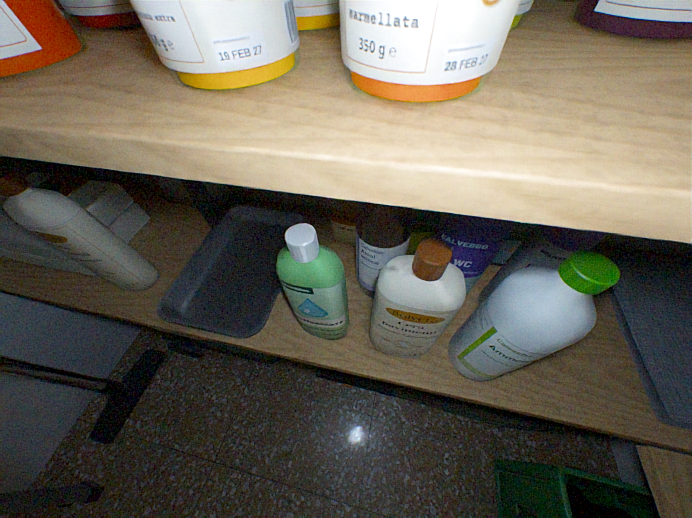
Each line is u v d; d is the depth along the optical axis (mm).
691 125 97
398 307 260
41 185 512
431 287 233
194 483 655
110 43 186
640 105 107
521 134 97
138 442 710
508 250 443
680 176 80
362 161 91
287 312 447
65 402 711
